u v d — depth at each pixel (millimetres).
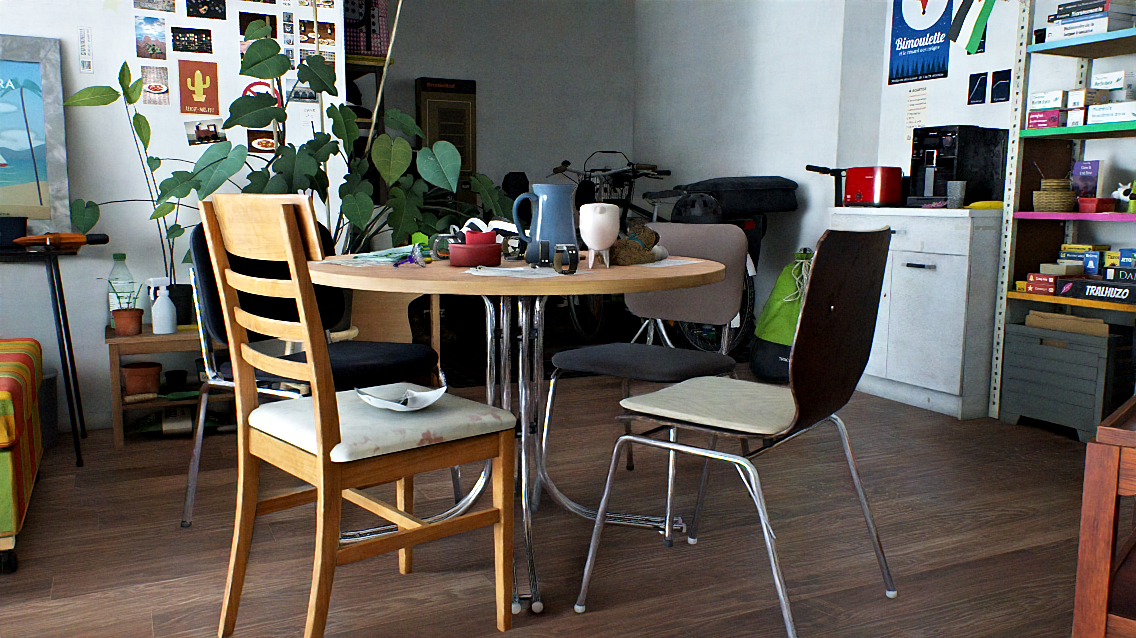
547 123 6579
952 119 4632
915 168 4113
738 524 2545
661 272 2041
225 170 3050
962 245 3697
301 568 2224
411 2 6042
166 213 3405
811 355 1719
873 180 4140
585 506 2679
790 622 1703
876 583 2169
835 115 4945
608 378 4561
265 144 3654
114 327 3385
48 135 3272
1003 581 2192
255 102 3179
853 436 3498
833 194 4989
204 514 2592
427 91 5982
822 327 1723
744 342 5453
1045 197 3589
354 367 2345
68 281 3411
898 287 4009
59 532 2454
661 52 6486
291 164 3166
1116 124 3290
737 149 5753
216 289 2408
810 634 1912
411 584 2136
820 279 1676
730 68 5776
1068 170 3839
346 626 1929
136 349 3208
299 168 3163
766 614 2000
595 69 6695
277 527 2494
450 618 1967
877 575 2214
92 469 3007
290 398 2238
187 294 3430
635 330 6173
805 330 1682
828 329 1743
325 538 1626
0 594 2080
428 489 2821
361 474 1661
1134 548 1957
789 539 2438
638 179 6859
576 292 1825
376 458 1678
